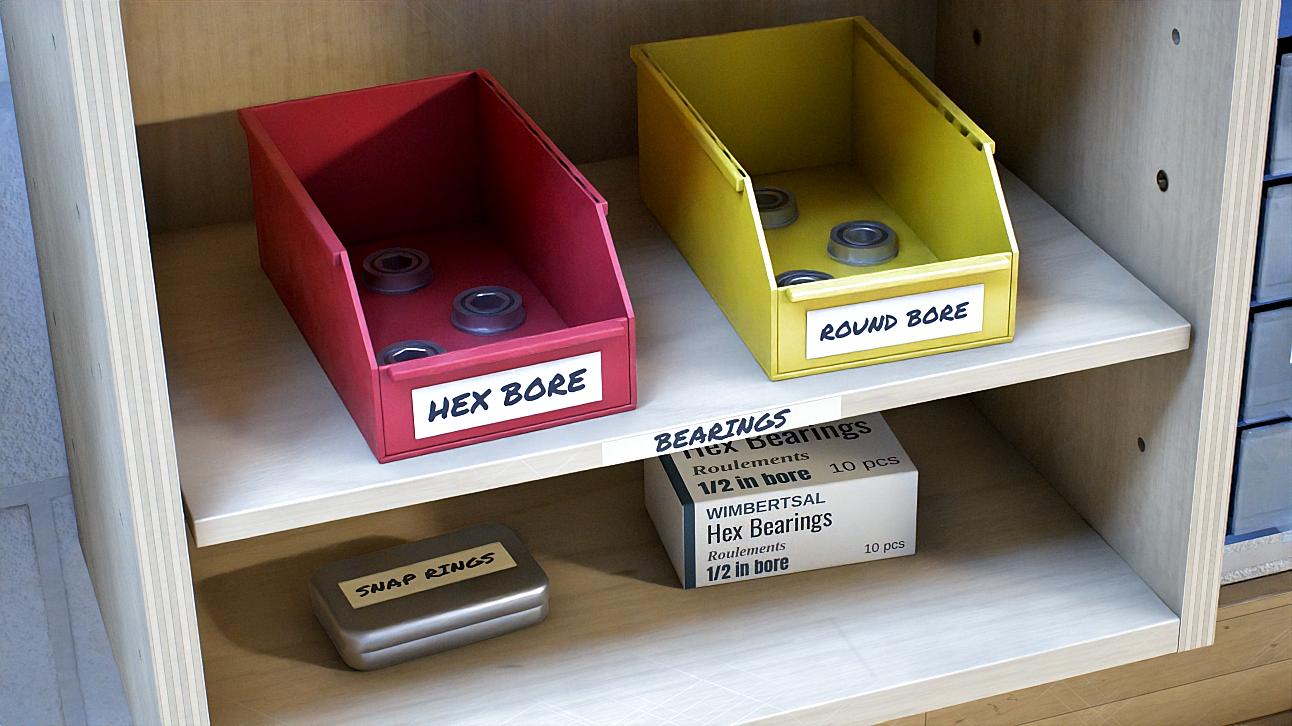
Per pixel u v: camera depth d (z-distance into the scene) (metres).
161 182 1.148
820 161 1.190
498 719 1.064
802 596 1.140
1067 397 1.187
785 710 1.066
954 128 1.063
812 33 1.158
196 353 1.048
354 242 1.128
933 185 1.096
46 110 0.955
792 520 1.142
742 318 1.043
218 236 1.145
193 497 0.949
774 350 1.011
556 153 1.034
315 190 1.109
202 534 0.938
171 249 1.134
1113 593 1.137
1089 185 1.128
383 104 1.103
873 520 1.153
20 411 1.184
